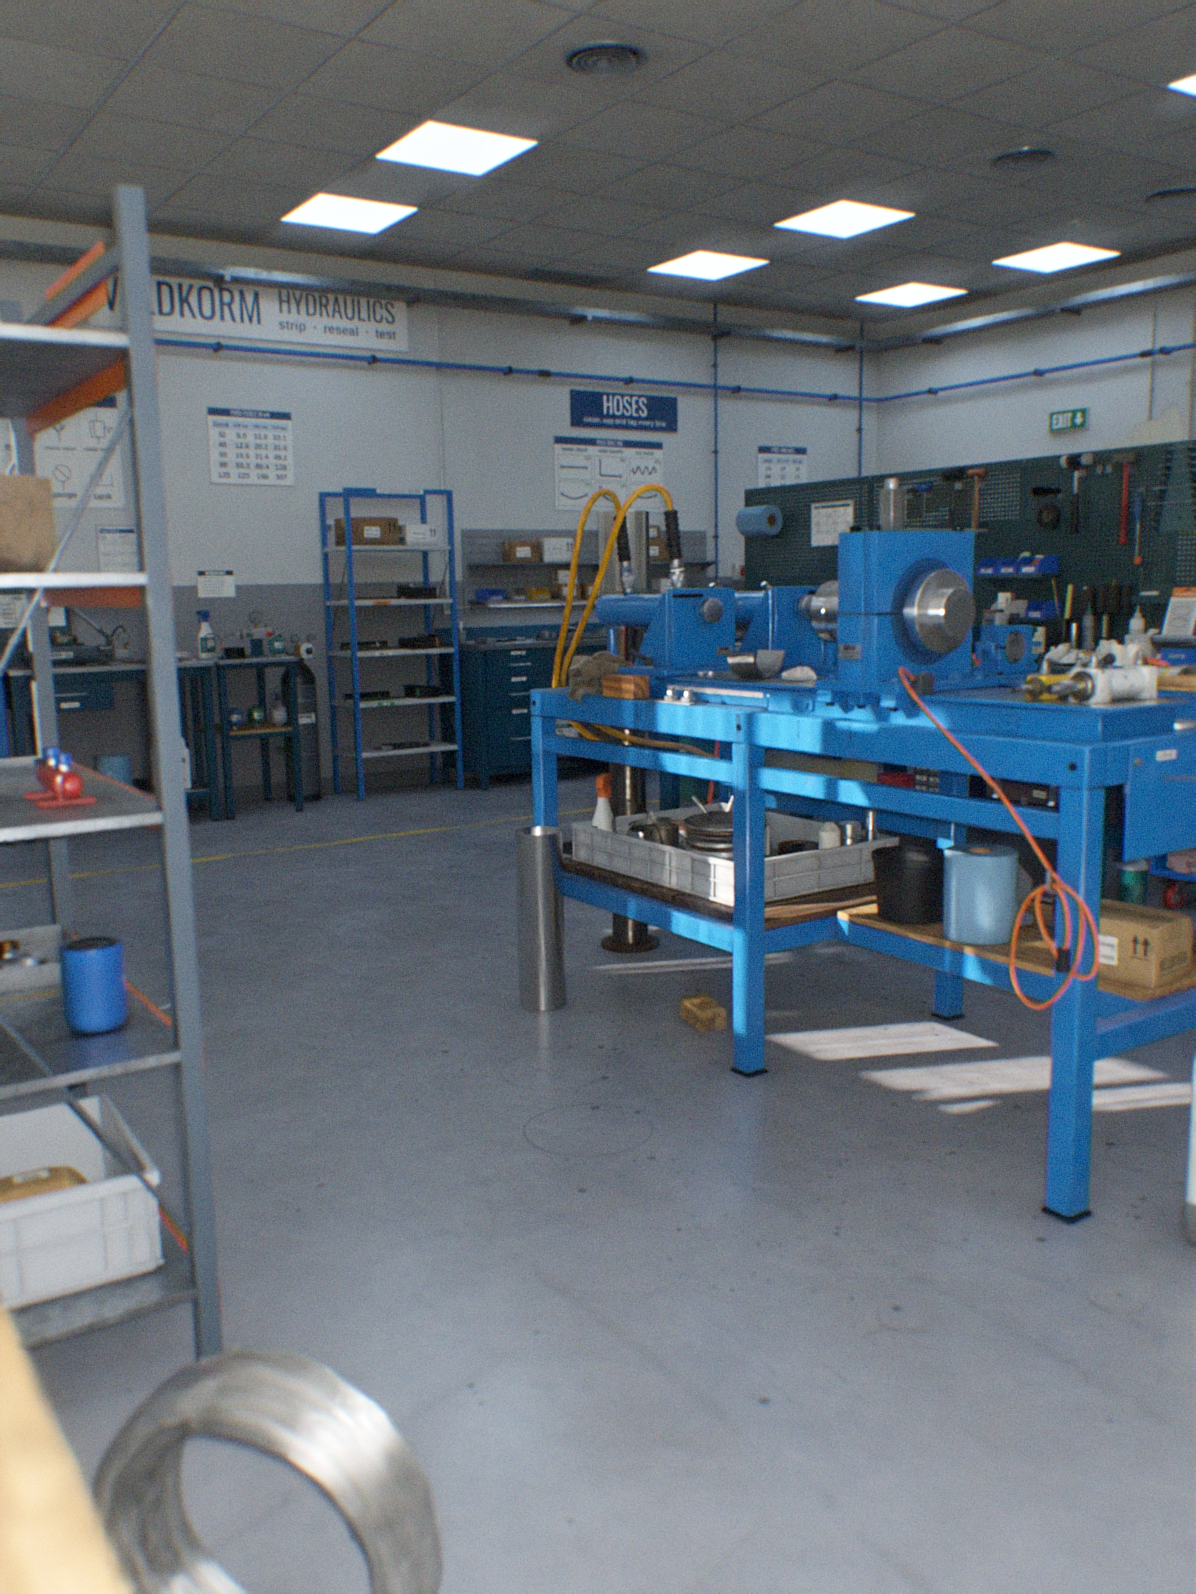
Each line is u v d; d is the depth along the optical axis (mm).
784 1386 2072
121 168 6178
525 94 5358
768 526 7167
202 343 7464
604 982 4203
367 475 8173
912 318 10039
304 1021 3882
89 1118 1975
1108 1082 3287
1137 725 2604
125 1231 2119
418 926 4951
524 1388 2081
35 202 6683
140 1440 1447
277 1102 3269
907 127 5841
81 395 2208
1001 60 5106
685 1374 2109
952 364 9770
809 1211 2646
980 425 9616
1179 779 2531
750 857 3285
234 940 4805
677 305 9282
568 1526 1773
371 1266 2466
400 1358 2169
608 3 4537
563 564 8978
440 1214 2666
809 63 5096
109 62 4948
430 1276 2426
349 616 7793
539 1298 2343
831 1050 3552
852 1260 2452
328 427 8000
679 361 9348
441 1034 3744
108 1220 2102
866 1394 2047
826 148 6102
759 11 4625
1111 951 2825
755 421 9783
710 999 3816
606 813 4059
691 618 3666
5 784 2300
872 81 5293
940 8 4630
